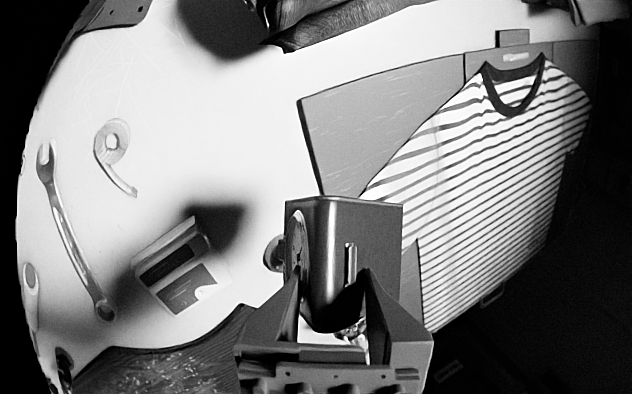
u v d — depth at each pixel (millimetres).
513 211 687
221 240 366
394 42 354
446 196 534
